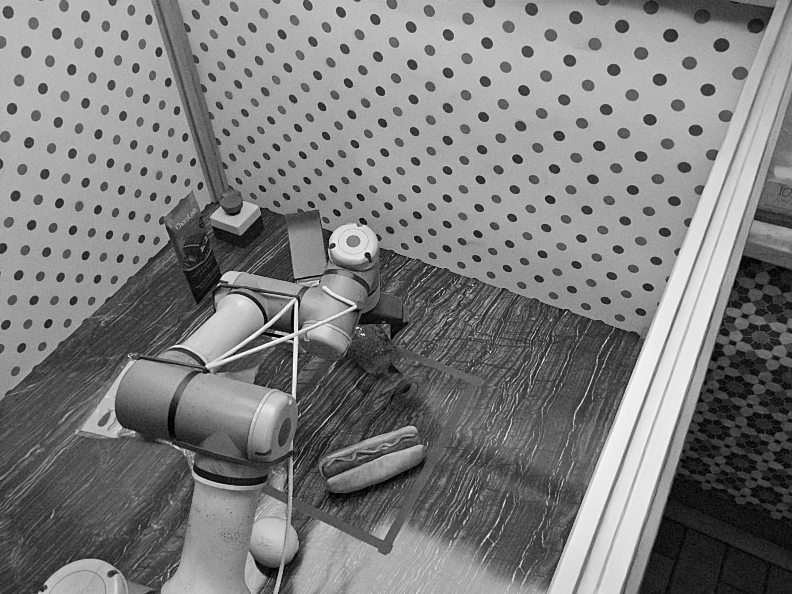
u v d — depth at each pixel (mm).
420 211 1229
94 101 1122
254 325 866
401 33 1006
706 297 434
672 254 1038
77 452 1075
